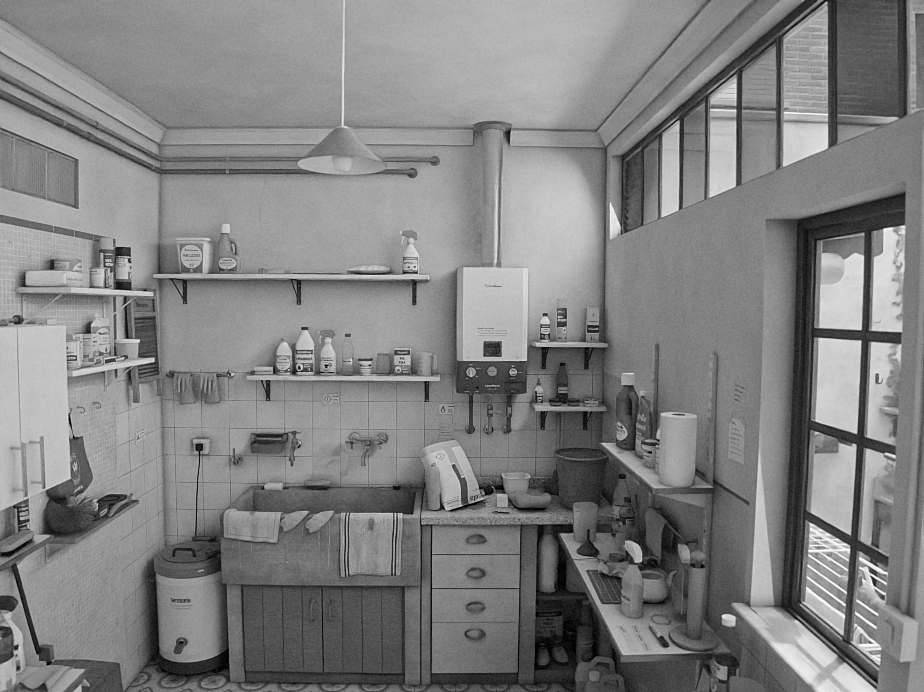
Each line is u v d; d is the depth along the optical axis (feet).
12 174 7.431
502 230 11.586
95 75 8.553
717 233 6.799
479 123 10.941
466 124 11.049
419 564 10.147
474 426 11.762
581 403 11.615
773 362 5.821
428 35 7.402
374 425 11.730
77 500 8.307
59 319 8.409
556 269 11.638
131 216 10.403
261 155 11.444
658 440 7.247
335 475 11.766
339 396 11.692
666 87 8.318
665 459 6.773
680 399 7.864
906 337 3.924
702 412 7.181
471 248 11.594
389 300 11.617
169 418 11.662
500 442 11.785
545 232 11.601
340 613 10.298
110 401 9.781
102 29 7.106
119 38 7.368
